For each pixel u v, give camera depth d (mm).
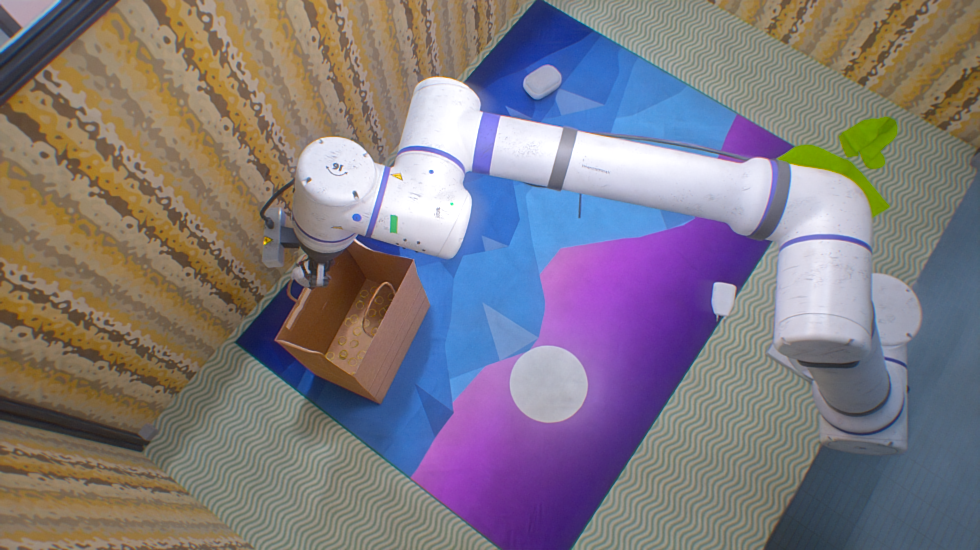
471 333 1737
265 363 1714
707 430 1656
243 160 1379
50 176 1019
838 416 1336
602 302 1761
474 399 1683
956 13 1642
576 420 1665
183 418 1672
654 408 1673
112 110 1044
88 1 880
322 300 1580
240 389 1694
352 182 900
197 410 1678
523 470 1627
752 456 1636
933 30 1710
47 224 1065
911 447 2387
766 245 1810
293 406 1680
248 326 1745
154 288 1377
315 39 1349
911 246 1808
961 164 1886
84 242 1150
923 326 2528
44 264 1106
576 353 1719
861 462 2372
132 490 1339
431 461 1635
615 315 1750
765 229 987
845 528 2303
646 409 1673
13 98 902
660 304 1759
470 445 1647
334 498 1610
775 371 1702
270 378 1703
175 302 1464
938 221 1831
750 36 2026
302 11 1271
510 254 1805
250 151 1381
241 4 1138
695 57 2003
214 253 1479
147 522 1235
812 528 2303
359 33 1460
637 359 1713
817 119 1934
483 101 1957
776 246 1810
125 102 1056
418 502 1606
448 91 988
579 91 1966
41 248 1082
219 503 1608
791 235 985
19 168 969
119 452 1513
